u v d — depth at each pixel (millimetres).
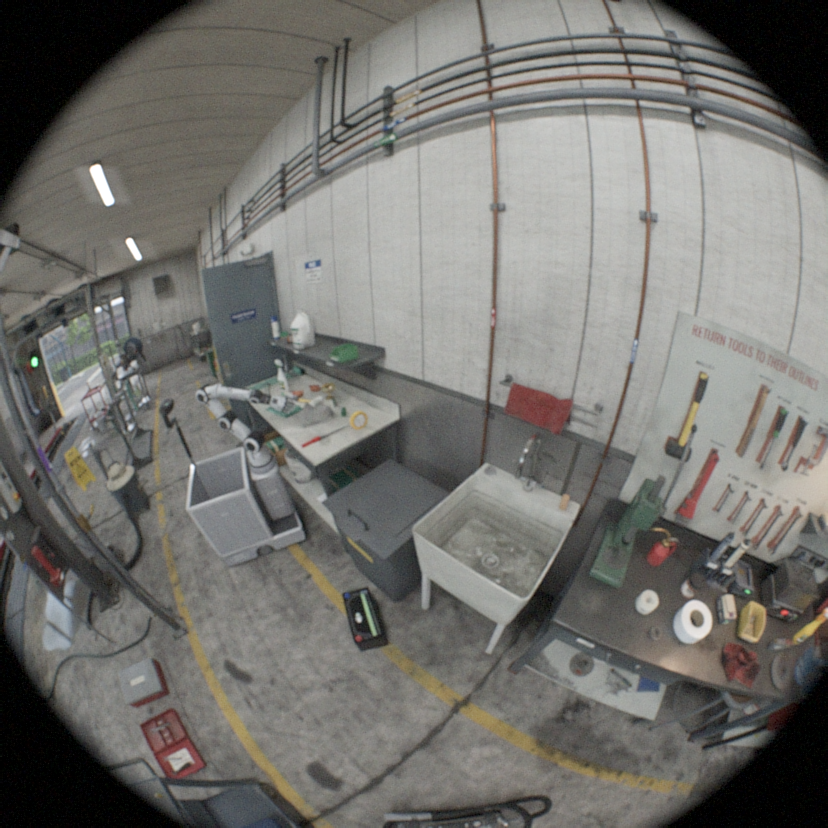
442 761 702
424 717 946
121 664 652
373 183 1284
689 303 630
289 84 1027
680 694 656
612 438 1014
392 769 655
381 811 407
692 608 551
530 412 1151
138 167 1126
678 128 336
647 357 811
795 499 401
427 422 1752
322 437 1683
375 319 1717
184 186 2144
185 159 1522
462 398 1492
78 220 1112
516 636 1357
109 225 1851
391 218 1320
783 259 288
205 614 1307
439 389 1579
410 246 1323
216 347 2328
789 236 229
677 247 581
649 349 796
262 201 2221
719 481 681
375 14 451
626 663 581
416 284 1401
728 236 424
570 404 1014
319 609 1531
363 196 1371
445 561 1067
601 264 800
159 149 1079
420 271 1350
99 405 4647
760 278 392
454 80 671
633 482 966
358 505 1507
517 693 1028
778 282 339
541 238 904
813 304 241
